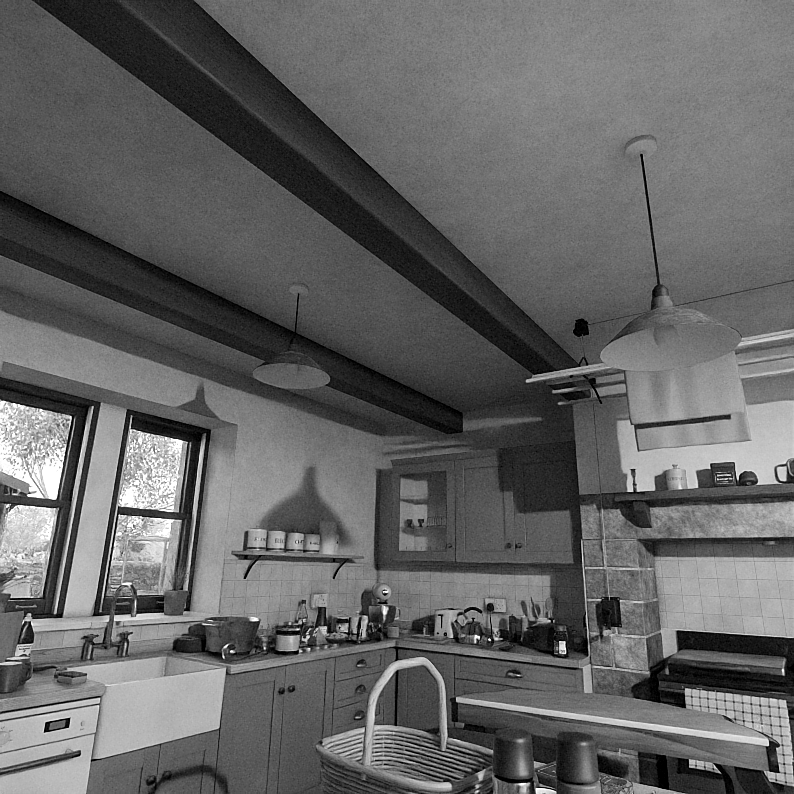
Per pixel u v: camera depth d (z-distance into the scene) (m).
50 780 1.955
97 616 2.992
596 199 1.905
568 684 3.067
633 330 1.378
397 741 1.570
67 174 1.842
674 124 1.574
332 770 1.340
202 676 2.513
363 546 4.552
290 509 3.948
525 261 2.303
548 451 3.723
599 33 1.311
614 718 2.077
